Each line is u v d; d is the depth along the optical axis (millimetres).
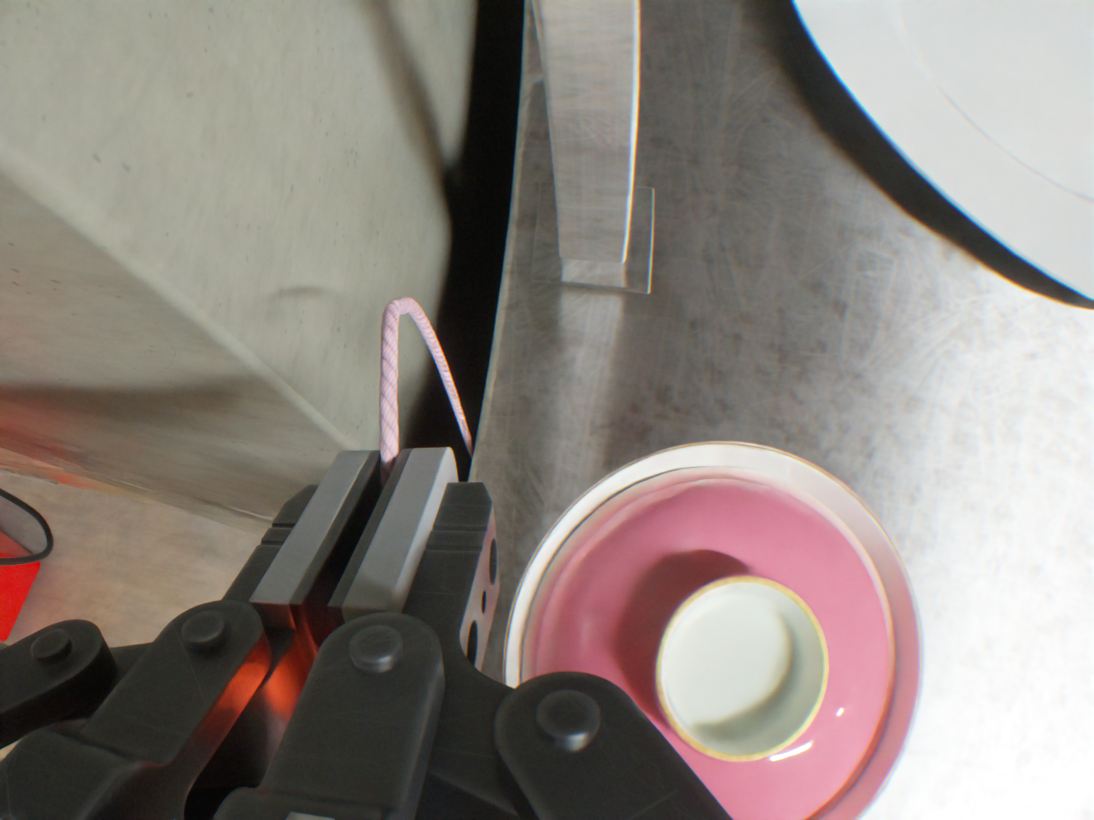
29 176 95
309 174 169
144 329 156
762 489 135
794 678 116
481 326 410
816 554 120
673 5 211
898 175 158
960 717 130
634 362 211
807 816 116
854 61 153
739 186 194
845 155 171
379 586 72
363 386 229
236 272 147
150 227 119
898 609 115
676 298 205
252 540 1216
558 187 187
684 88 208
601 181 176
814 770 112
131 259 119
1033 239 115
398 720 55
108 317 154
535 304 233
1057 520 118
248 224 147
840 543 121
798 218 181
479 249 374
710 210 200
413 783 51
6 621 1435
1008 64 123
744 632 124
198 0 117
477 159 344
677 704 129
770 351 185
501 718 51
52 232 112
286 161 157
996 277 135
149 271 123
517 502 227
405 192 239
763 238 188
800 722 108
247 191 144
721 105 199
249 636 71
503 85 400
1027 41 116
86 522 1416
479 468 236
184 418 256
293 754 56
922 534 148
